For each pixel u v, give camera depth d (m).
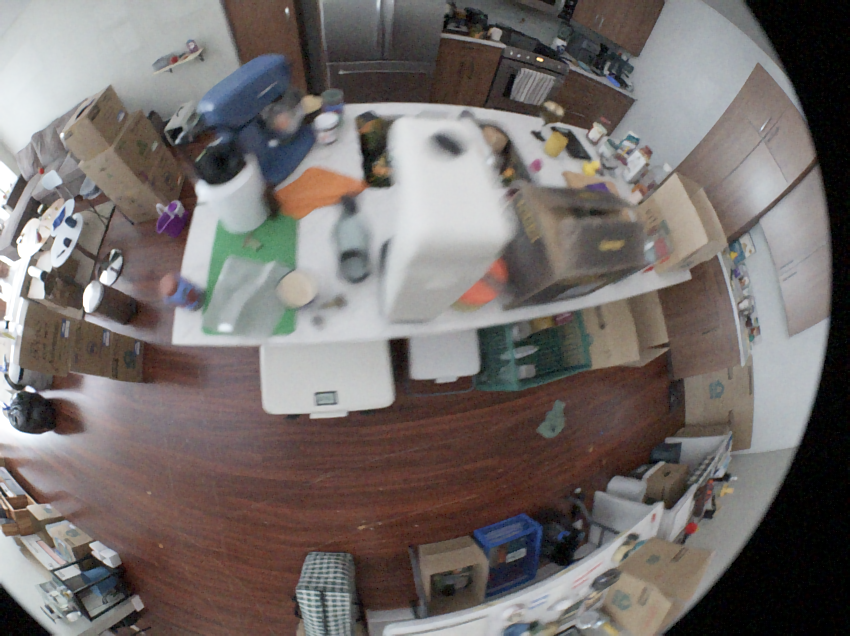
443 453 1.259
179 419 1.323
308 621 0.522
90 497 0.934
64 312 1.572
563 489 1.058
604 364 0.884
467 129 0.336
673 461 0.717
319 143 0.898
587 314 1.031
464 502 1.121
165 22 1.323
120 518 0.921
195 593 0.720
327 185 0.803
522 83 1.707
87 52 1.150
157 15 1.216
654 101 1.260
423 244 0.285
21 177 1.735
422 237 0.278
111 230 1.911
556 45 1.550
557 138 0.856
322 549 1.017
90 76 1.424
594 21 1.075
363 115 0.926
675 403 1.093
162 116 2.343
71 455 1.064
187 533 0.983
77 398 1.290
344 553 1.001
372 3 1.144
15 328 0.554
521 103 1.977
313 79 2.357
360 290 0.684
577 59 1.583
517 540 0.889
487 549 0.817
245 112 0.587
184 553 0.898
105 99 1.015
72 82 1.341
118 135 1.208
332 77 1.697
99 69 1.416
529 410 1.317
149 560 0.792
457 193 0.288
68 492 0.882
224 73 2.083
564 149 0.921
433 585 0.814
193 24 1.462
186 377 1.433
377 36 1.348
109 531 0.827
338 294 0.654
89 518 0.826
